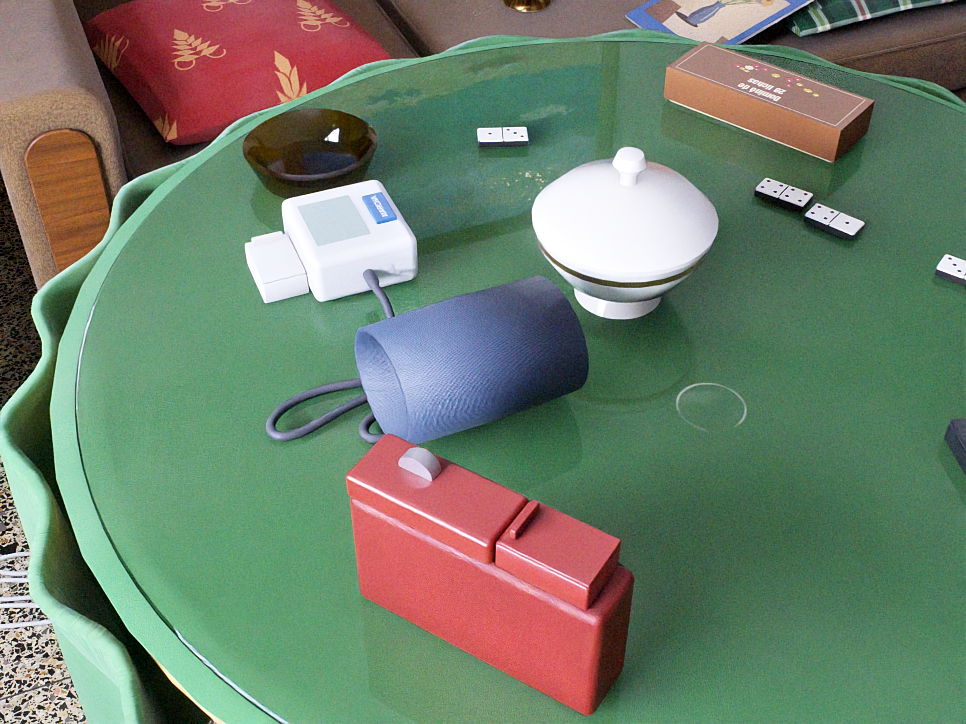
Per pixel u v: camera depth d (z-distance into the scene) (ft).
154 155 5.740
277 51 5.827
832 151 3.758
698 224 3.057
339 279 3.237
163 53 5.794
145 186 3.827
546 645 2.267
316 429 2.915
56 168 5.067
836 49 6.548
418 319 2.785
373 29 6.689
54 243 5.281
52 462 3.271
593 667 2.231
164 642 2.497
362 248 3.223
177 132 5.577
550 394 2.865
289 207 3.362
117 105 6.109
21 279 7.317
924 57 6.696
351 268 3.229
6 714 5.124
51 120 4.957
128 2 6.244
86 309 3.290
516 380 2.775
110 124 5.084
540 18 6.792
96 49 6.157
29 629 5.444
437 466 2.301
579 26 6.722
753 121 3.888
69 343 3.186
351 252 3.212
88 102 4.983
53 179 5.093
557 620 2.199
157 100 5.638
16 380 6.656
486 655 2.408
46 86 4.941
